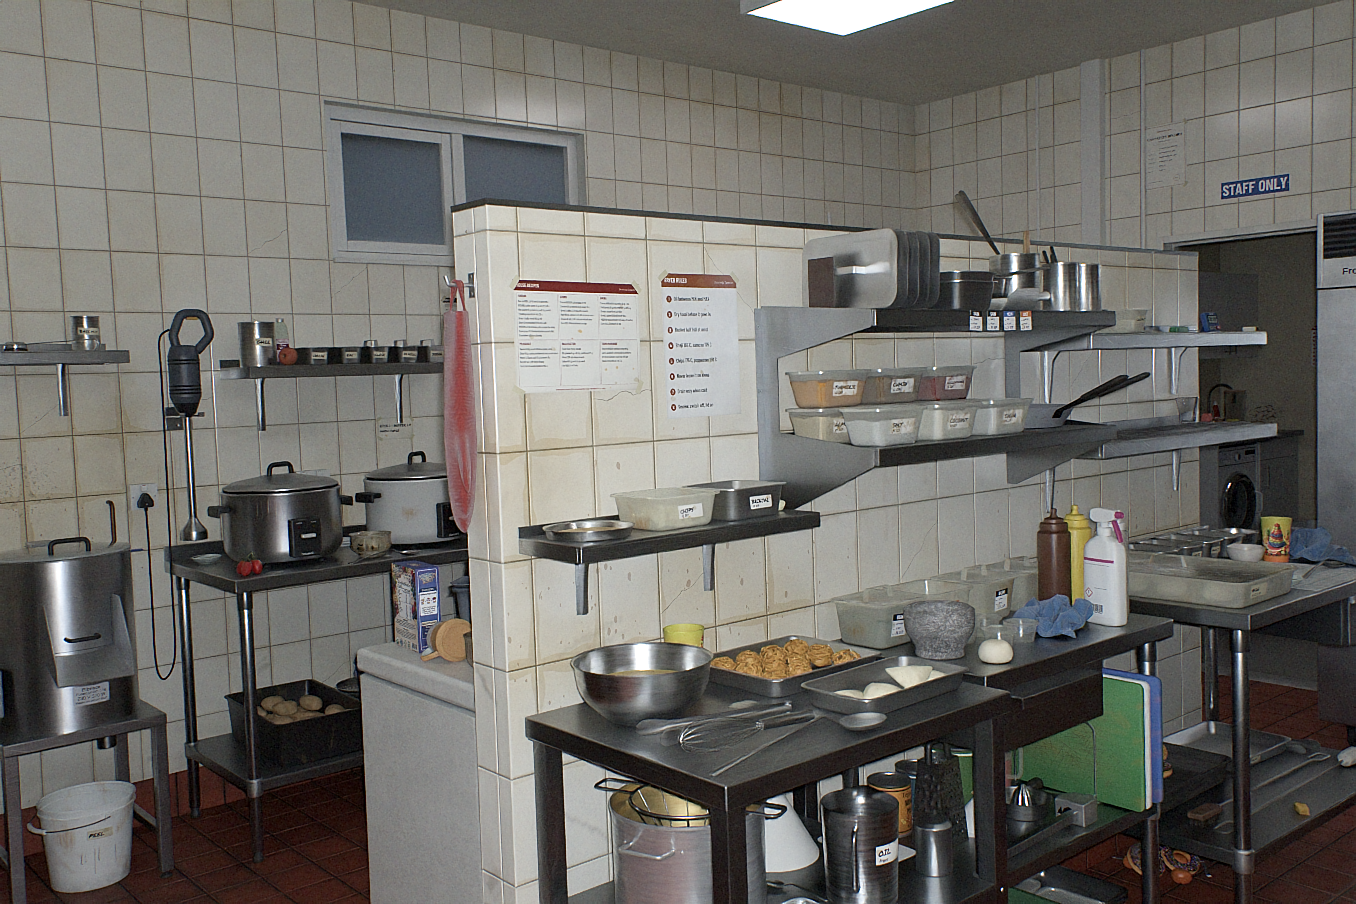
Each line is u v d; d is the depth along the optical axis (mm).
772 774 1896
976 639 2753
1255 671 5729
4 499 3904
